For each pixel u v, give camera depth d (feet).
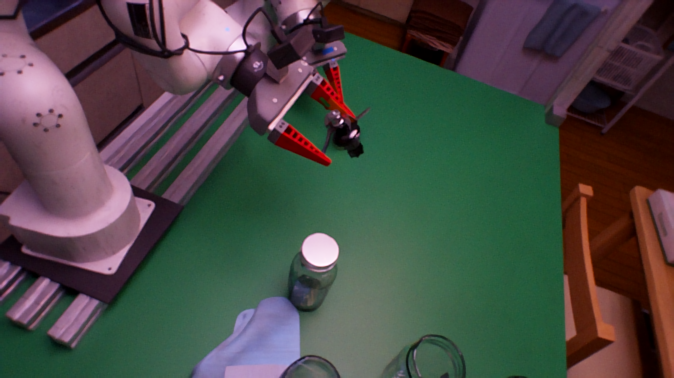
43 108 1.263
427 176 2.777
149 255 2.049
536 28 6.646
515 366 2.069
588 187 3.359
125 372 1.715
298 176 2.554
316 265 1.675
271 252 2.194
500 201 2.768
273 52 1.538
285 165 2.588
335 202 2.486
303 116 2.901
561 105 3.438
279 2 2.447
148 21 1.306
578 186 3.371
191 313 1.916
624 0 2.826
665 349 2.969
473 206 2.690
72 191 1.560
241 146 2.614
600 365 3.657
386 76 3.400
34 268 1.784
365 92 3.212
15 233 1.770
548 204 2.842
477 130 3.196
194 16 1.570
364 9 9.619
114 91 4.092
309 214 2.394
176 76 1.525
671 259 3.407
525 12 6.746
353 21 9.397
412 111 3.181
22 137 1.297
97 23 3.554
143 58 1.478
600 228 6.841
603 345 2.582
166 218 2.061
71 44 3.373
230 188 2.397
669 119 9.487
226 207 2.311
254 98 1.632
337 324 2.022
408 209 2.565
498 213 2.696
